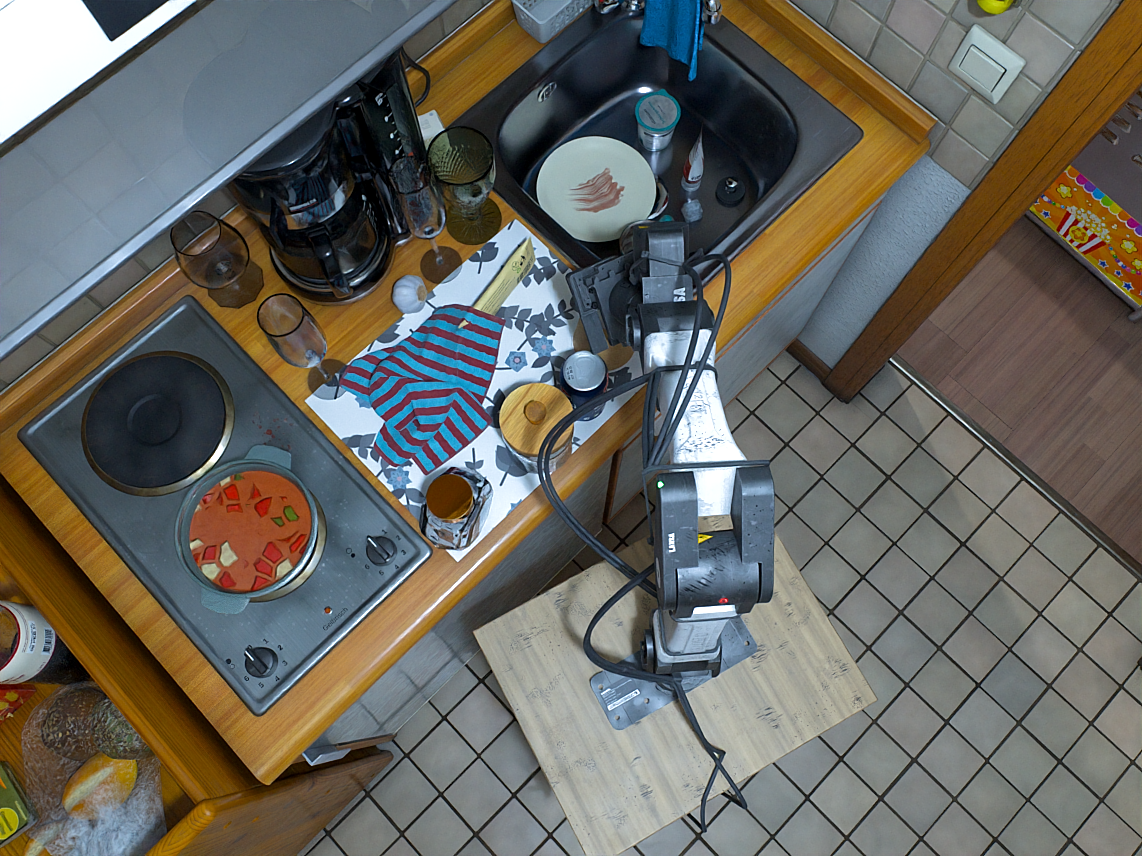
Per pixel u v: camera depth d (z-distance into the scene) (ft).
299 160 3.117
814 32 4.395
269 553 3.640
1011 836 6.146
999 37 3.699
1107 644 6.491
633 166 4.862
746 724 3.601
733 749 3.576
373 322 4.120
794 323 5.996
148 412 3.966
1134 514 6.746
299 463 3.928
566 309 4.130
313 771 4.443
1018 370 7.054
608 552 3.156
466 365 4.010
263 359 4.071
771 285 4.175
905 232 5.055
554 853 6.116
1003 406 6.974
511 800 6.207
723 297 2.409
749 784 6.235
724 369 5.122
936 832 6.153
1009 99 3.877
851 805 6.198
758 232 4.232
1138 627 6.523
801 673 3.655
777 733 3.592
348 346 4.088
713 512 2.533
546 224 4.246
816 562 6.648
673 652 3.066
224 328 4.112
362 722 4.654
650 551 3.789
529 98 4.482
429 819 6.173
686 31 4.045
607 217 4.796
